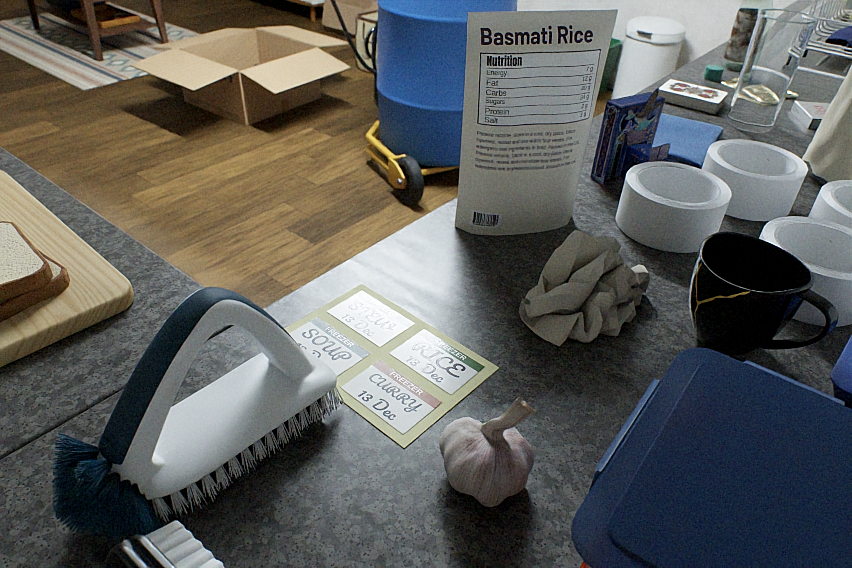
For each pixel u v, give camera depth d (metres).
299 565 0.354
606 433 0.439
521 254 0.612
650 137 0.729
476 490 0.369
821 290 0.525
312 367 0.432
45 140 2.802
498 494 0.368
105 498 0.329
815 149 0.747
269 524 0.373
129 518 0.349
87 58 3.668
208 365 0.475
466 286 0.567
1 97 3.167
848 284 0.516
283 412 0.404
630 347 0.511
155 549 0.296
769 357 0.508
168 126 2.974
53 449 0.409
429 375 0.474
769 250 0.503
